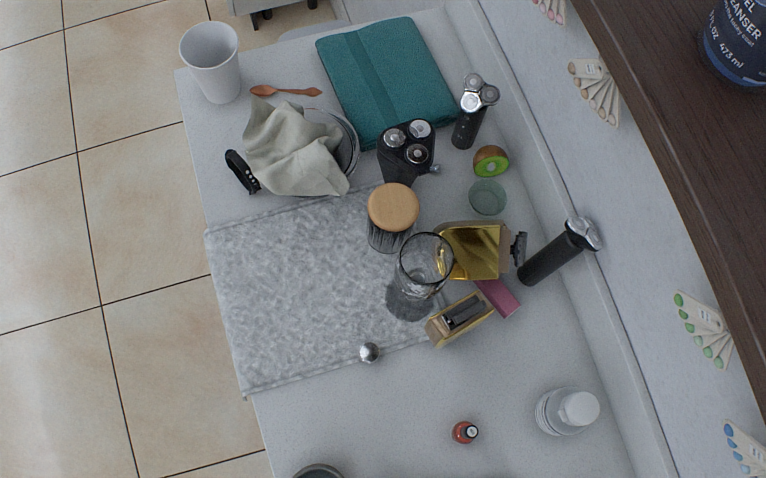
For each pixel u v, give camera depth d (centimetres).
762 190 33.2
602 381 85.6
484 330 87.7
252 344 84.7
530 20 80.2
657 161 35.3
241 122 96.2
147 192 187.3
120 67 201.5
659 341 71.0
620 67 36.2
